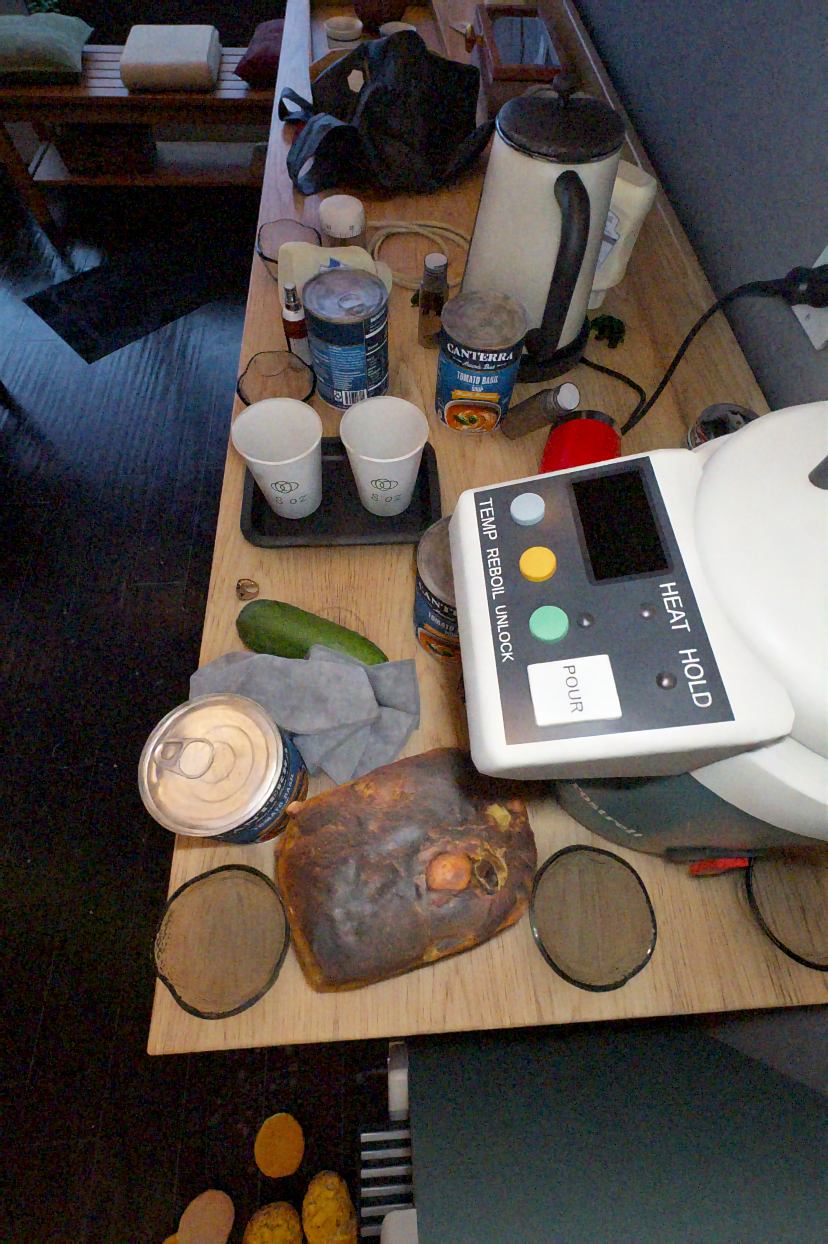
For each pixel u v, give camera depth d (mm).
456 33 1098
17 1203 953
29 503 1632
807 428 222
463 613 234
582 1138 381
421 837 323
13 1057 1043
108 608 1482
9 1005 1080
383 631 490
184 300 2082
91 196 2386
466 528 240
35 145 2431
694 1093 442
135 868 1197
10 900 1162
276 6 2272
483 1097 459
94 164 2176
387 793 339
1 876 1182
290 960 374
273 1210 922
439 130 858
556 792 401
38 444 1737
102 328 1994
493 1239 284
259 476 475
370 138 829
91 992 1093
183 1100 1023
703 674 187
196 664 1416
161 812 313
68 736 1322
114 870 1194
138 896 1173
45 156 2256
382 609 500
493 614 217
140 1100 1021
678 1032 597
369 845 321
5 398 1823
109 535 1589
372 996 367
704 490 215
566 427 512
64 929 1141
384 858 318
